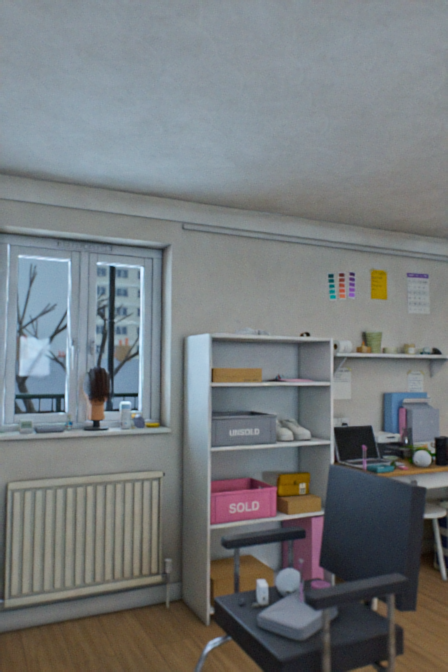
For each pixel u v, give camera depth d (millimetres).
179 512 3159
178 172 2724
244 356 3371
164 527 3116
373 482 1968
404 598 1767
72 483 2816
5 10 1499
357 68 1778
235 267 3400
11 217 2853
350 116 2114
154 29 1580
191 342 3108
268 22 1545
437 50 1676
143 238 3155
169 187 2949
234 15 1515
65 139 2340
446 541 3514
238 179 2820
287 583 1952
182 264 3249
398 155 2494
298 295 3588
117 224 3093
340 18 1526
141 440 3086
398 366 3920
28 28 1578
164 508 3122
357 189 2965
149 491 3001
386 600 1819
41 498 2751
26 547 2707
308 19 1531
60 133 2281
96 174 2758
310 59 1728
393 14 1507
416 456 3242
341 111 2073
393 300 3933
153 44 1653
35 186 2870
